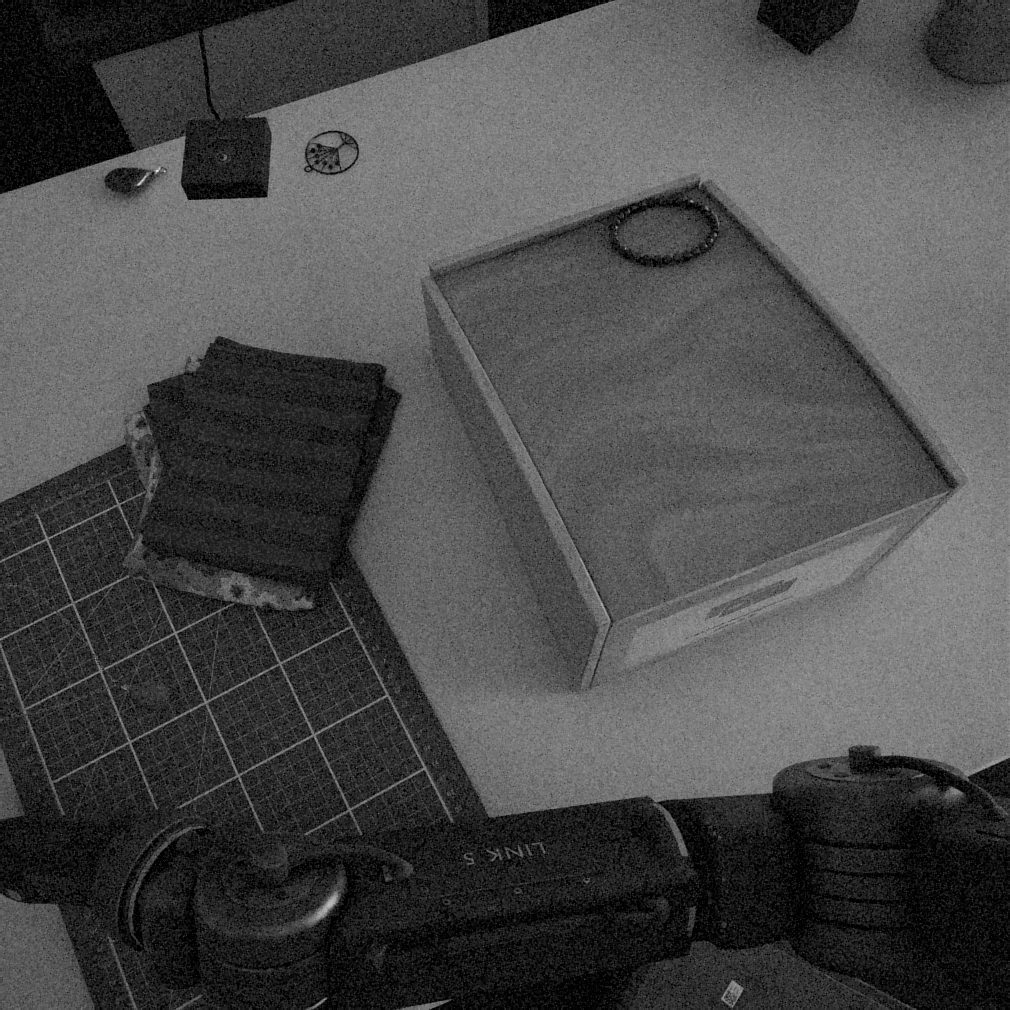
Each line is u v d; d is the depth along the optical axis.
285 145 0.773
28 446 0.684
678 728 0.607
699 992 1.142
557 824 0.492
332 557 0.637
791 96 0.781
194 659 0.625
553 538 0.493
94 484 0.670
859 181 0.751
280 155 0.770
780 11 0.786
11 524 0.661
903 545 0.646
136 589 0.643
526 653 0.625
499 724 0.610
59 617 0.637
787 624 0.629
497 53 0.803
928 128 0.767
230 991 0.426
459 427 0.683
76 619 0.636
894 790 0.458
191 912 0.440
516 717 0.611
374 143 0.772
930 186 0.748
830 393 0.526
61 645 0.630
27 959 0.567
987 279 0.717
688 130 0.771
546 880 0.456
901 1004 1.135
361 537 0.656
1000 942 0.394
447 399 0.691
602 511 0.501
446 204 0.750
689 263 0.599
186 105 1.187
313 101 0.788
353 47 1.204
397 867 0.454
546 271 0.614
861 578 0.632
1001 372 0.690
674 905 0.465
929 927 0.436
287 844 0.462
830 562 0.542
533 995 1.370
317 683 0.618
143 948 0.475
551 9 2.017
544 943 0.455
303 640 0.628
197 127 0.630
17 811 0.597
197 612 0.636
